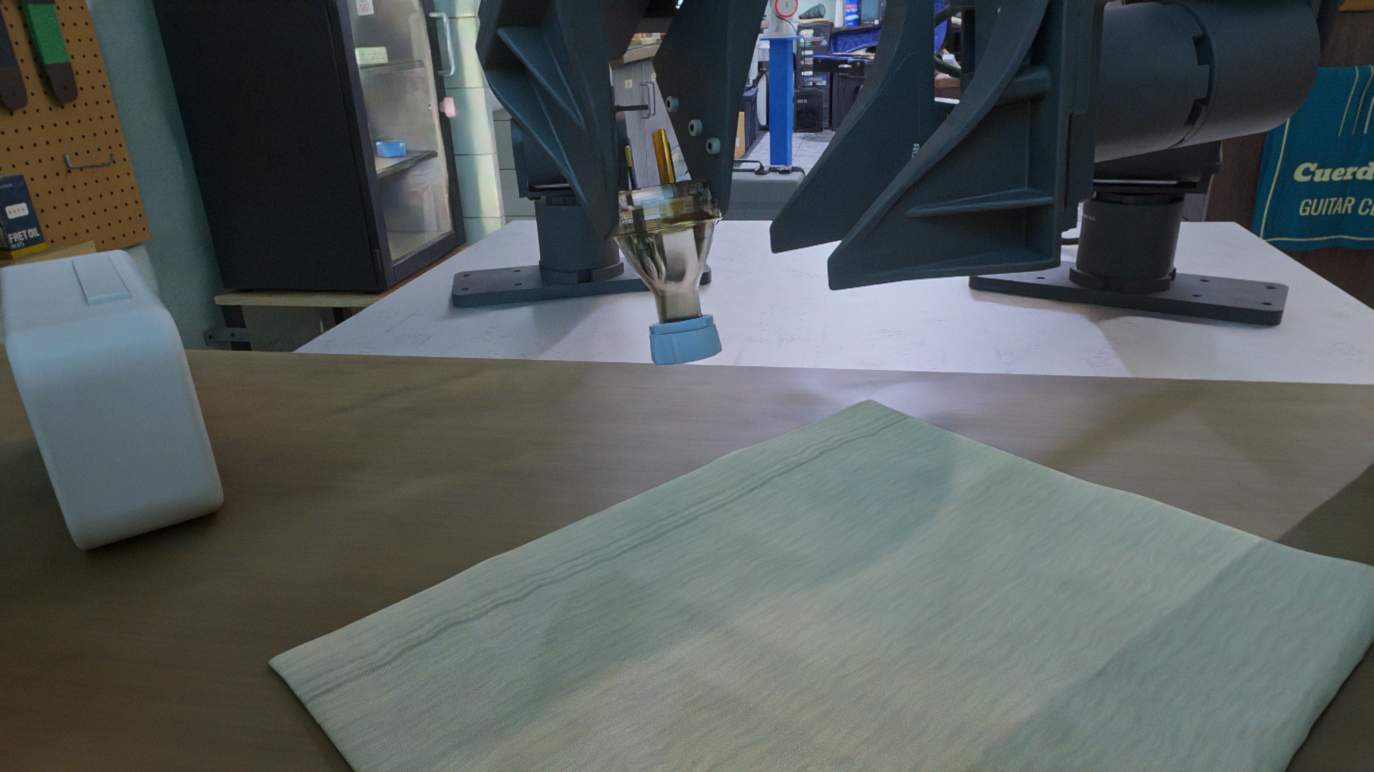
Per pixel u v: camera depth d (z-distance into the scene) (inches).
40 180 58.70
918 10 14.24
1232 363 20.46
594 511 12.54
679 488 12.81
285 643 10.14
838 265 12.67
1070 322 23.44
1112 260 24.21
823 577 10.58
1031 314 24.15
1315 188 51.63
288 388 17.26
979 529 11.40
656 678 9.10
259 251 72.92
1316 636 9.17
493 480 13.50
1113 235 23.99
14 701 9.43
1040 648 9.28
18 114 57.01
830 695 8.77
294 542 12.11
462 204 88.57
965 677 8.93
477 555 11.64
